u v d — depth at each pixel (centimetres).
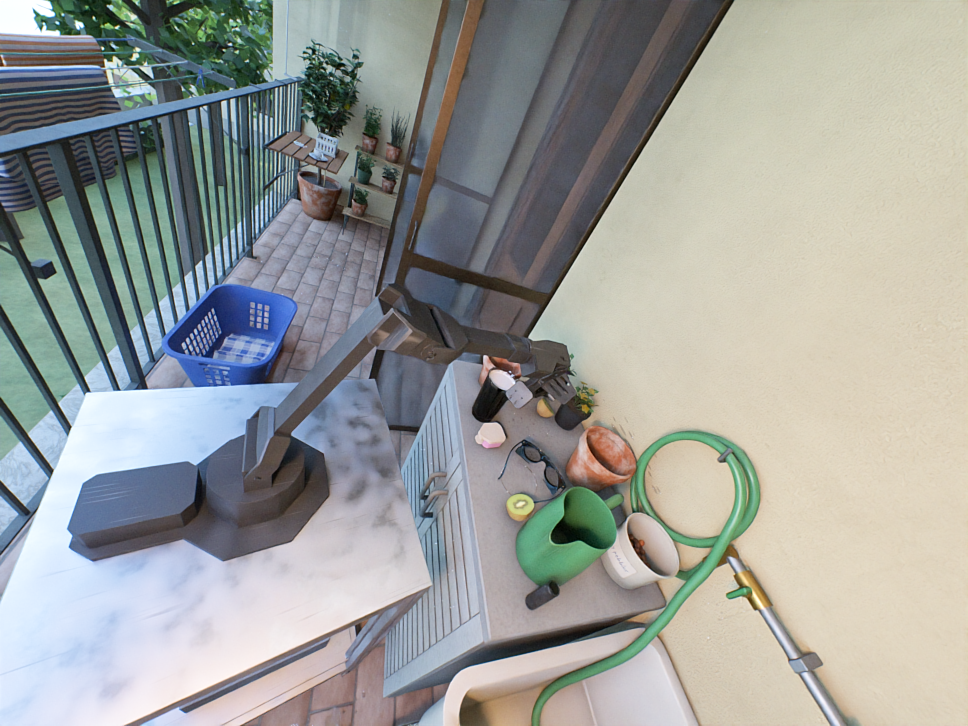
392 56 273.1
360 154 288.9
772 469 57.7
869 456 47.7
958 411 41.5
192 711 78.8
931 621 40.6
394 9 255.4
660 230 89.8
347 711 98.3
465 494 70.0
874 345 49.2
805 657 47.4
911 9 52.2
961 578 39.2
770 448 58.5
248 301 176.3
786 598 53.0
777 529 55.6
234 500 45.6
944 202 45.6
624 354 93.5
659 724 62.9
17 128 92.9
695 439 63.5
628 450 81.0
